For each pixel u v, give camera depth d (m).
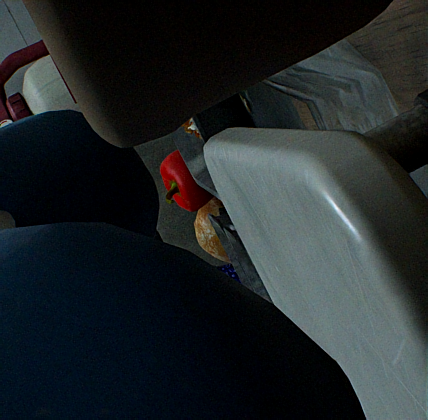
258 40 0.061
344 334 0.210
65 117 0.108
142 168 0.109
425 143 0.311
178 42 0.055
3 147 0.101
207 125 0.859
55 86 1.502
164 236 1.792
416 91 0.340
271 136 0.220
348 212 0.153
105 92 0.057
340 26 0.067
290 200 0.189
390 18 0.328
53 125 0.106
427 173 0.375
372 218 0.150
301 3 0.059
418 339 0.147
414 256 0.147
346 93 0.430
